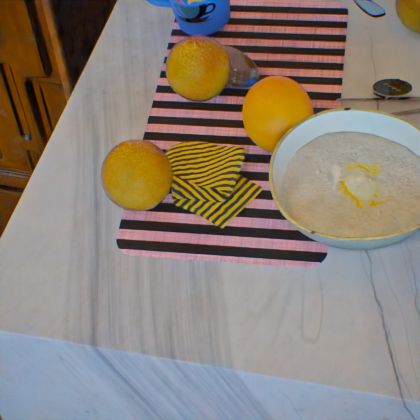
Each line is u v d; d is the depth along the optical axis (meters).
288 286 0.949
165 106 1.132
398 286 0.940
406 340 0.899
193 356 0.903
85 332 0.929
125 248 0.992
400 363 0.883
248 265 0.969
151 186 0.976
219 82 1.093
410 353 0.889
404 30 1.197
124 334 0.924
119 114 1.131
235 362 0.895
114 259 0.986
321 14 1.226
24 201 1.048
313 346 0.901
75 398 1.007
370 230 0.942
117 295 0.956
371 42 1.186
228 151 1.060
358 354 0.892
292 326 0.917
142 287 0.960
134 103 1.142
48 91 1.658
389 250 0.970
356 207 0.962
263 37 1.204
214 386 0.921
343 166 1.000
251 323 0.923
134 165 0.971
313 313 0.926
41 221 1.027
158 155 0.986
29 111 1.679
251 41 1.200
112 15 1.257
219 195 1.026
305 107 1.023
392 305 0.926
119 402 0.991
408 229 0.912
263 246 0.982
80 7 1.580
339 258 0.968
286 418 0.935
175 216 1.017
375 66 1.156
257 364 0.892
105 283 0.966
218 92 1.106
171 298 0.949
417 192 0.972
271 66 1.166
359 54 1.173
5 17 1.524
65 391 1.001
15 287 0.971
